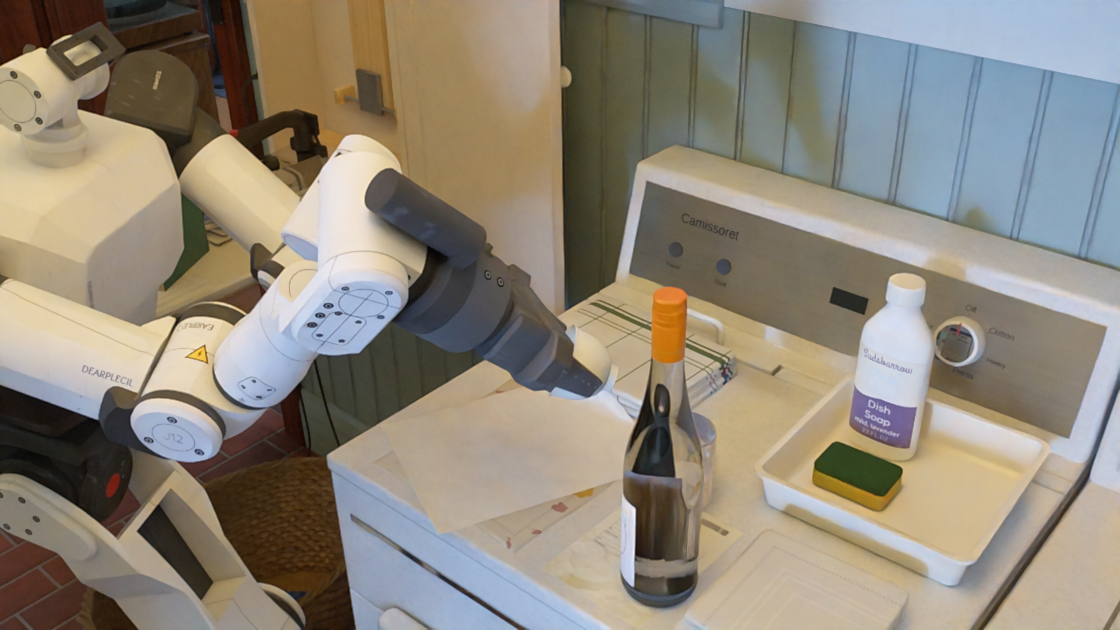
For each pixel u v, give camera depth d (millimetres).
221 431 942
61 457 1235
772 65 1486
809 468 1245
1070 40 1219
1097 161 1252
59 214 1038
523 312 900
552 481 1234
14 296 942
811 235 1418
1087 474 1271
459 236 818
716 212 1503
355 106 2119
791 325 1455
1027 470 1215
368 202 786
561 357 913
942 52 1322
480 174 1684
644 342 1419
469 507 1198
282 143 2142
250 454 2788
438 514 1189
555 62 1446
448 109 1699
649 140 1681
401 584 1297
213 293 1702
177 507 1391
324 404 2443
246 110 2234
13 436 1234
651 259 1582
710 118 1589
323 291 785
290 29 2071
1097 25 1194
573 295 1936
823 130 1474
